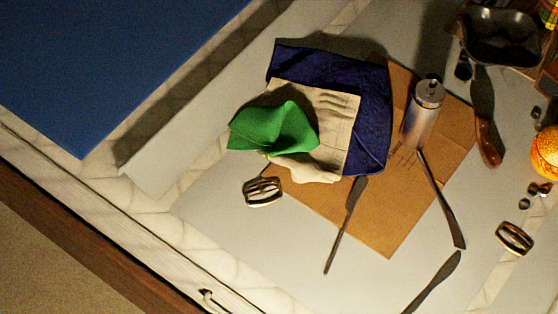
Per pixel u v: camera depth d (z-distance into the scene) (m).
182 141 1.718
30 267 2.146
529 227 1.586
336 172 1.632
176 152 1.703
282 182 1.651
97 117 1.749
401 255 1.560
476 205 1.618
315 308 1.503
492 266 1.540
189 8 1.924
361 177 1.639
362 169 1.647
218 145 1.711
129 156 1.699
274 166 1.672
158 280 1.727
